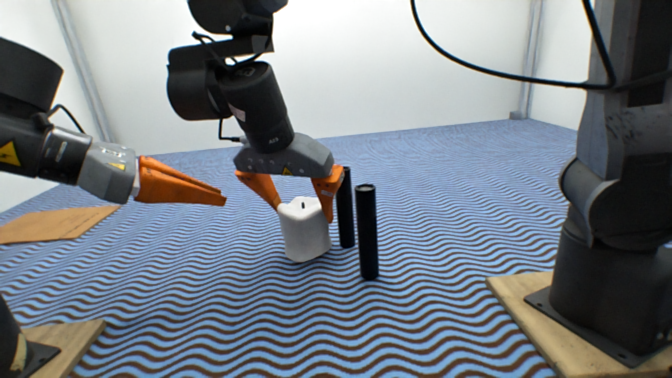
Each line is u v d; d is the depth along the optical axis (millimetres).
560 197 596
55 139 313
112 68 1108
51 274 510
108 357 347
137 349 353
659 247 275
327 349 330
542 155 818
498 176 716
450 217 563
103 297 443
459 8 1095
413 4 289
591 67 268
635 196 247
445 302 376
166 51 1097
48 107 325
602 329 298
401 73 1160
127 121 1172
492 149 902
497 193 636
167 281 464
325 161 385
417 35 1118
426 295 390
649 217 250
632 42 228
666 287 253
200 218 652
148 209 721
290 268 465
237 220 628
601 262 283
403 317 361
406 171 799
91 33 1069
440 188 683
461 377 290
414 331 341
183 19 1066
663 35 222
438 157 879
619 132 243
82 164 324
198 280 459
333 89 1167
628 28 226
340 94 1175
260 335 355
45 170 313
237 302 408
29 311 431
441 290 395
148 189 336
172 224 638
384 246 497
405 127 1230
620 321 283
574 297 308
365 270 422
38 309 433
